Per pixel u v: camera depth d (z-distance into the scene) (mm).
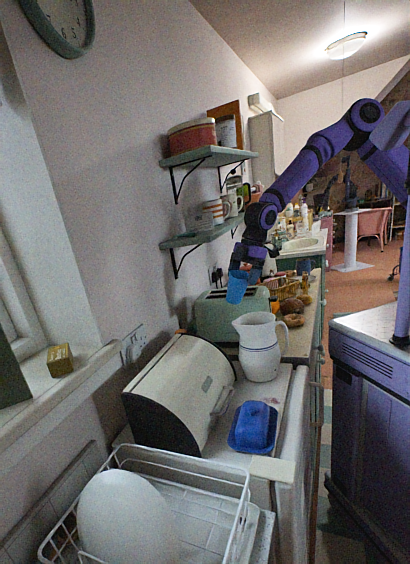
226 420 833
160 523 492
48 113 678
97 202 823
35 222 759
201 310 1160
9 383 638
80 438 779
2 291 880
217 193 1667
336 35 2002
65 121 721
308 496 1039
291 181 893
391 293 3493
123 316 933
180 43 1247
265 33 1754
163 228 1144
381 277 4012
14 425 585
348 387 1068
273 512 630
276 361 921
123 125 919
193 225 1180
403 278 794
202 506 671
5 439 566
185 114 1298
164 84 1135
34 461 659
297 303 1331
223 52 1722
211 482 724
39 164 680
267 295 1115
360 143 941
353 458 1153
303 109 3259
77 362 788
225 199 1374
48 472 692
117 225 900
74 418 760
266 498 666
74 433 761
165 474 791
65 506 716
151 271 1073
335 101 3122
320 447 1767
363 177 5628
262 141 2251
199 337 979
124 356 923
